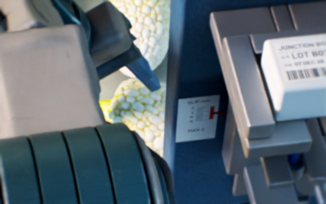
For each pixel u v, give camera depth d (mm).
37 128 545
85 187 497
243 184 783
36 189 493
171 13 665
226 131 711
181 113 708
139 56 936
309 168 630
